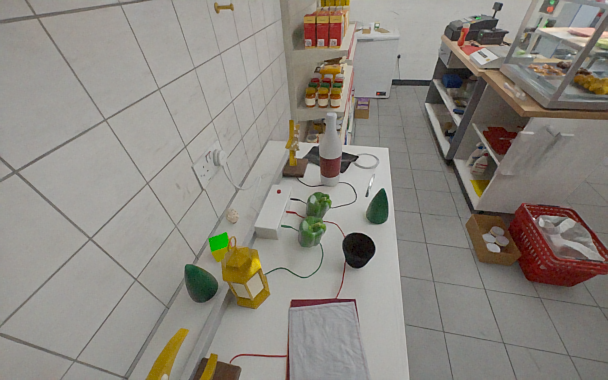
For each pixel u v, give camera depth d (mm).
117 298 481
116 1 421
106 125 426
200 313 605
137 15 463
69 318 398
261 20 1014
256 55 1000
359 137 2902
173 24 552
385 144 2760
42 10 326
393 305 596
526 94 1463
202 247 754
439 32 3498
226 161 785
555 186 1580
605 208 1914
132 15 453
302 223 700
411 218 1939
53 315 375
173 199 608
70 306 397
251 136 1031
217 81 745
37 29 323
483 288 1498
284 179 980
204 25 658
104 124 422
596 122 1283
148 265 550
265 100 1147
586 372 1174
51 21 337
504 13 3224
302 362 515
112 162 443
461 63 2499
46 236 356
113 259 464
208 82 701
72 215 387
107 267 454
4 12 292
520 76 1525
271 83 1203
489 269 1588
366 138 2877
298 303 609
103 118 419
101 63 407
